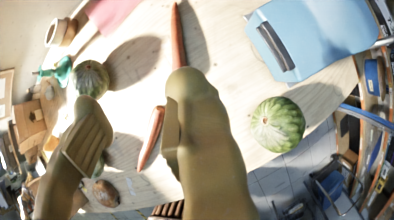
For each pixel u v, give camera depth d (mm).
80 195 404
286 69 179
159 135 322
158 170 339
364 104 434
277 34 160
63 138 57
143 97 312
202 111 53
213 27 269
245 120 292
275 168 1199
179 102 57
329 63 134
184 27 276
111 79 316
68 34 278
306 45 145
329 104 255
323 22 111
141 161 320
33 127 318
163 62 294
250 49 267
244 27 260
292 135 186
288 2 131
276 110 205
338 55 117
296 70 166
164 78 299
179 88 58
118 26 292
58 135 391
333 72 239
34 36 199
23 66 227
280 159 1179
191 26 274
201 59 284
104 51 307
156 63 296
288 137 188
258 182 1247
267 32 162
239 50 271
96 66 256
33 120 327
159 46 289
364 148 483
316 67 148
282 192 1233
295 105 203
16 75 197
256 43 241
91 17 292
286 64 166
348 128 900
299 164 1160
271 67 244
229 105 292
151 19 281
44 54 337
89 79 243
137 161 343
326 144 1082
